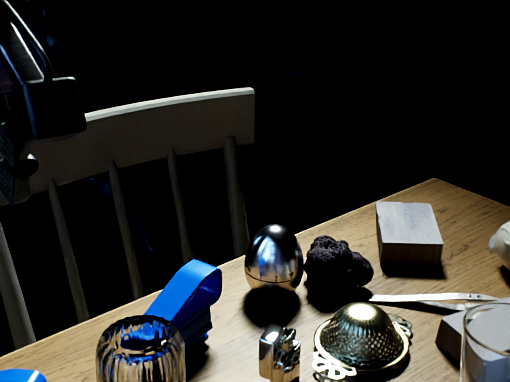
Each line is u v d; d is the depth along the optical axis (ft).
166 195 4.747
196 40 6.574
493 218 3.188
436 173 5.831
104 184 5.793
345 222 3.144
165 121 3.348
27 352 2.386
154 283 5.072
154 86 6.450
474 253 2.936
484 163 8.397
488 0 7.430
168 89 6.489
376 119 5.345
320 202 5.369
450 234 3.064
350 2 9.624
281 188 5.148
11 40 1.173
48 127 1.086
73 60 6.269
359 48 5.939
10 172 1.534
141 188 5.520
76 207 6.185
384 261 2.834
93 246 7.942
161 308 2.281
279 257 2.537
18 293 3.008
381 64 5.263
